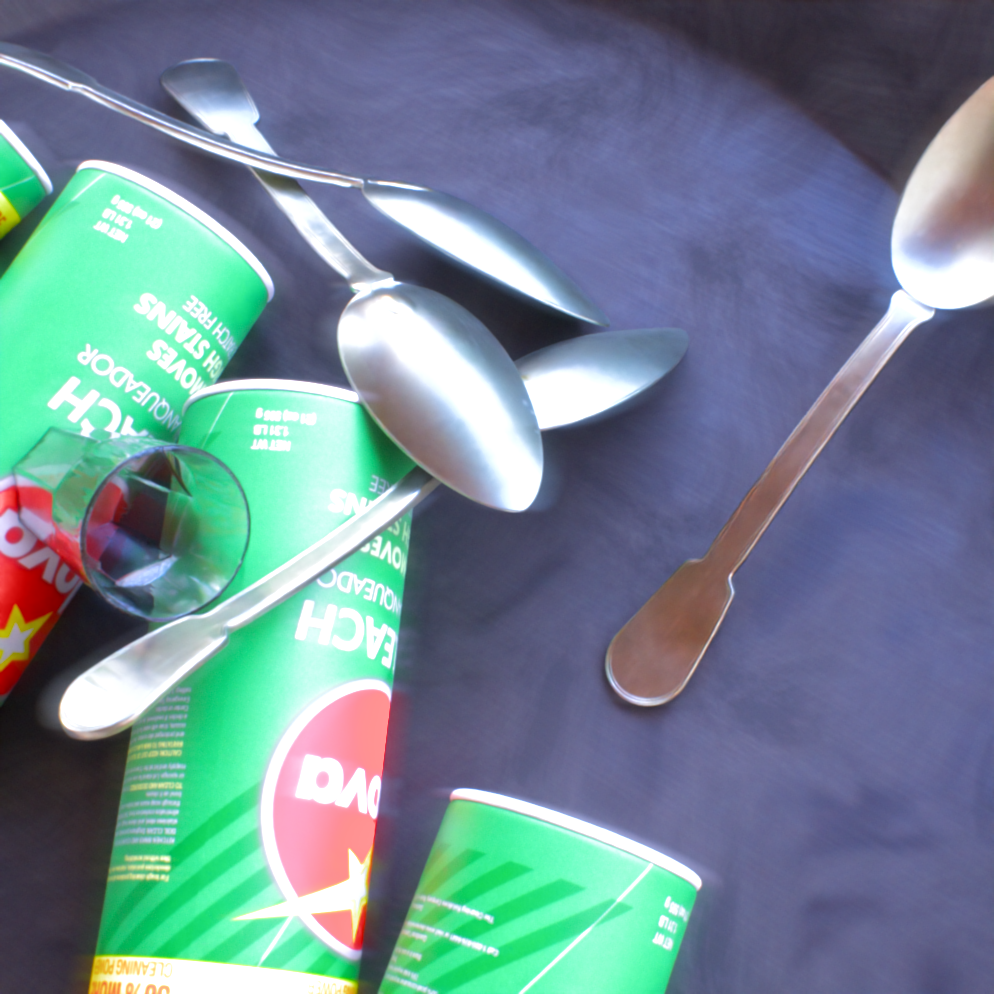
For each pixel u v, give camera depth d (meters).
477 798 0.430
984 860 0.466
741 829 0.476
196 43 0.581
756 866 0.473
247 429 0.461
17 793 0.504
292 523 0.452
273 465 0.456
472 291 0.539
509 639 0.501
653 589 0.501
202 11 0.585
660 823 0.479
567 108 0.556
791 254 0.530
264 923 0.421
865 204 0.533
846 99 0.535
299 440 0.459
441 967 0.413
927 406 0.509
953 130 0.486
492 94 0.561
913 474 0.503
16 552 0.470
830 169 0.538
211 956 0.417
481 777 0.489
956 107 0.509
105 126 0.574
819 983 0.461
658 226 0.539
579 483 0.514
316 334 0.540
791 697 0.486
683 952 0.468
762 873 0.472
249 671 0.439
